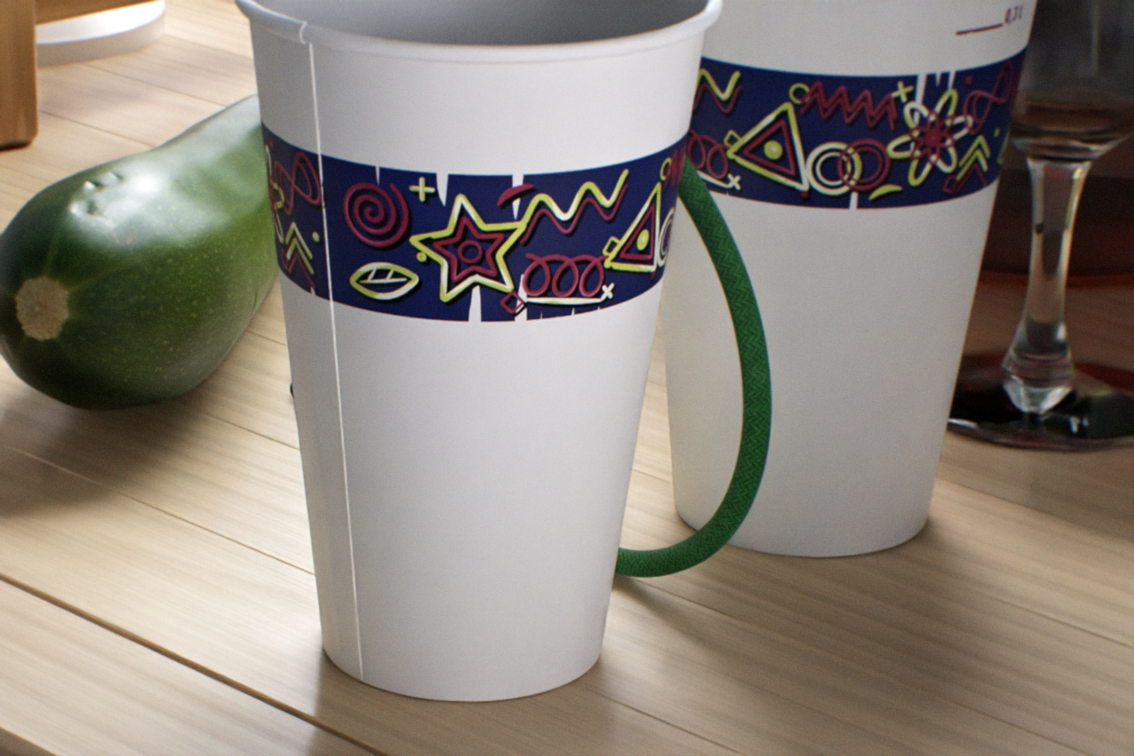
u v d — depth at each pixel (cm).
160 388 64.7
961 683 56.1
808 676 56.2
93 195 63.8
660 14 54.6
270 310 74.0
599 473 53.8
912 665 56.7
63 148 86.2
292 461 65.2
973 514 63.4
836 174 57.2
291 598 58.9
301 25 49.8
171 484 63.9
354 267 51.4
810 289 58.3
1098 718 54.9
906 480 61.0
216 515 62.5
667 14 54.4
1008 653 57.3
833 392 59.4
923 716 54.8
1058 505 63.9
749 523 61.1
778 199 57.6
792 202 57.6
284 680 55.6
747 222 58.1
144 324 63.0
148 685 55.3
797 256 58.1
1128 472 65.7
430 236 50.6
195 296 64.0
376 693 55.2
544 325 51.5
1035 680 56.3
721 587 59.8
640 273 52.4
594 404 52.9
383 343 51.8
